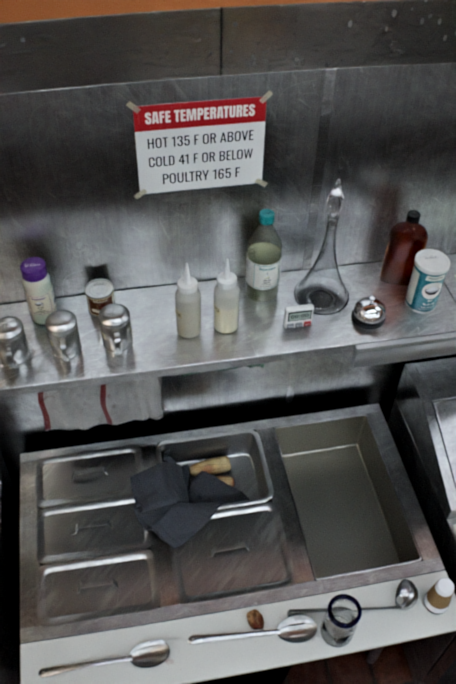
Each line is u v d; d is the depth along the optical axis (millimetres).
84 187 1536
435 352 1727
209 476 2144
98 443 2156
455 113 1566
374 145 1593
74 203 1562
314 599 1828
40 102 1373
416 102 1527
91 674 1688
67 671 1683
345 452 2337
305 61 1413
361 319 1684
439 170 1678
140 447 2148
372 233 1790
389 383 2282
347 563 2070
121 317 1570
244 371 2101
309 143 1558
